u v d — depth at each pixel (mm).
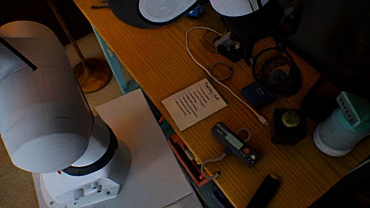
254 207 604
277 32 429
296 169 653
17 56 390
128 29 898
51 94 373
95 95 1692
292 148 678
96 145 539
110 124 775
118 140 699
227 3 327
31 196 1412
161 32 885
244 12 337
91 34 1941
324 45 743
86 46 1889
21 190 1429
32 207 1385
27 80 376
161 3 266
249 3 324
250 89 746
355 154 665
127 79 1740
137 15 270
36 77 381
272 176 639
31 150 344
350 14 639
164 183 688
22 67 386
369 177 877
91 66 1765
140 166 712
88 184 627
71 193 643
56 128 353
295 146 680
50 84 382
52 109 361
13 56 388
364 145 674
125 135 757
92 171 594
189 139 701
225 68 805
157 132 757
